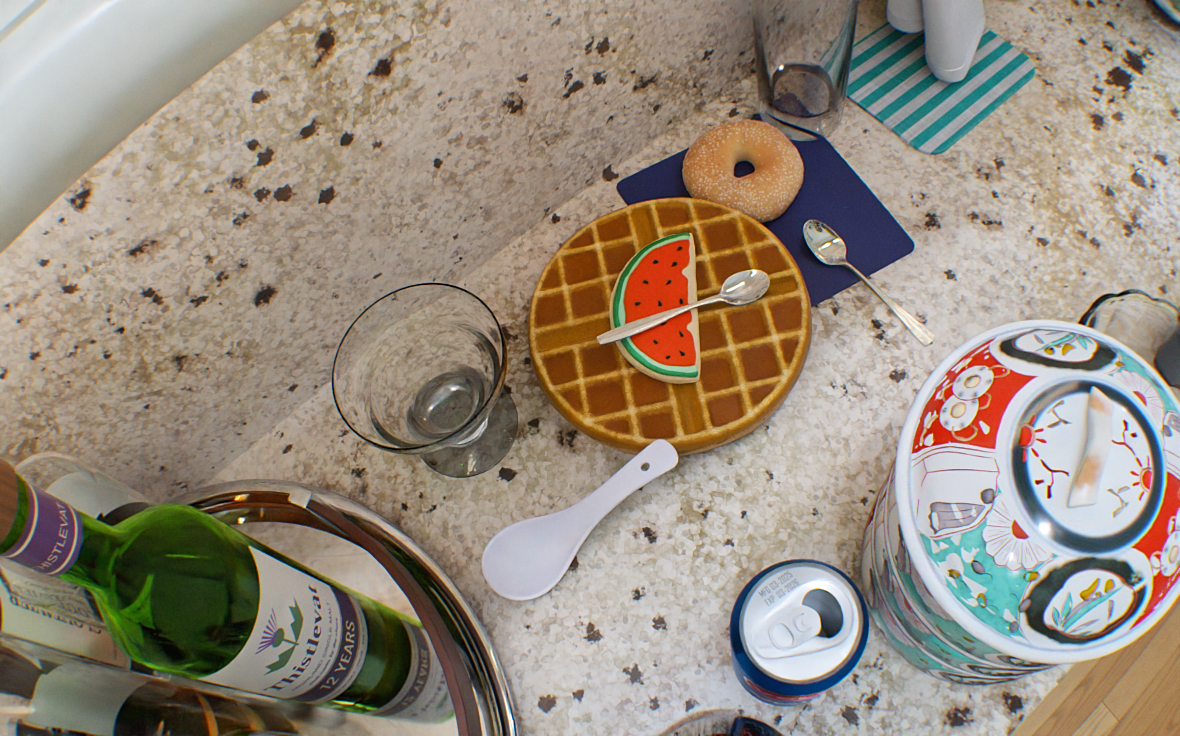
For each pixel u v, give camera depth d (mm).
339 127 440
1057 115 581
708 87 622
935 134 587
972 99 596
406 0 405
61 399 431
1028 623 289
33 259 359
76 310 400
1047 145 571
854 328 538
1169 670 1142
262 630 359
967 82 604
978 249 545
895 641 420
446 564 520
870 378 521
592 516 489
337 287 529
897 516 348
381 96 443
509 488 534
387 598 513
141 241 402
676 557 497
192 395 507
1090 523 282
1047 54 609
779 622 356
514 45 476
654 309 518
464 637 480
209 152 394
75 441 460
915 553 320
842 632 351
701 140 591
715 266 530
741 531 497
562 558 496
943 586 311
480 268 609
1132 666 1165
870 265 553
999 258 539
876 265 552
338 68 410
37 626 398
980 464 307
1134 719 1124
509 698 453
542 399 556
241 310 487
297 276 499
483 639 469
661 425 495
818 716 442
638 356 507
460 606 480
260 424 572
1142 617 283
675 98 608
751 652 355
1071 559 281
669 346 505
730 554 492
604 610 491
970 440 314
